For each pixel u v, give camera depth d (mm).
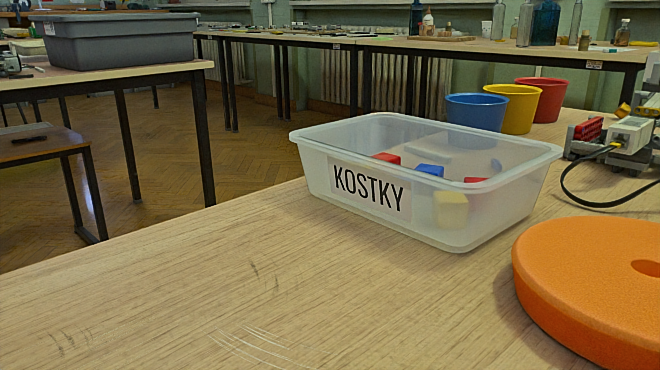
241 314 278
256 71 4493
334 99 3856
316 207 424
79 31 1294
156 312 281
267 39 2987
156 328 267
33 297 297
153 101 4763
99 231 1738
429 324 267
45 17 1332
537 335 257
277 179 2587
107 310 283
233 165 2823
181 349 250
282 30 3178
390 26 3432
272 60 4254
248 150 3112
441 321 270
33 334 263
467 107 563
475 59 2022
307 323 269
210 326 268
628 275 261
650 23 2325
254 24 4332
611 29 2406
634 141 445
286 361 241
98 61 1362
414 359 241
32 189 2487
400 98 3414
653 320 224
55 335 262
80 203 2301
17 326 270
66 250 1857
